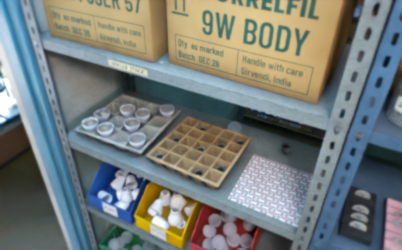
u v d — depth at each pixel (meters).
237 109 3.223
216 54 0.764
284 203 0.968
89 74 1.259
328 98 0.730
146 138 1.134
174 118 1.300
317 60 0.657
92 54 0.890
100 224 1.618
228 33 0.721
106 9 0.824
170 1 0.755
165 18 0.839
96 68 1.285
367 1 0.529
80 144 1.157
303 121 0.699
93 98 1.317
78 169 1.356
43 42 0.958
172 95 1.918
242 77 0.762
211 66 0.789
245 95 0.732
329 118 0.668
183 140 1.139
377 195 0.985
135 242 1.632
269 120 3.193
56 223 2.294
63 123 1.128
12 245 2.149
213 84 0.766
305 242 0.880
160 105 1.302
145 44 0.827
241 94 0.736
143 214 1.311
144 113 1.251
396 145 0.633
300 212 0.943
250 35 0.698
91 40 0.904
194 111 1.343
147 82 1.640
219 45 0.748
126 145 1.108
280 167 1.090
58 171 1.306
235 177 1.049
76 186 1.319
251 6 0.666
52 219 2.320
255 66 0.730
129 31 0.829
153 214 1.322
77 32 0.911
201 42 0.768
